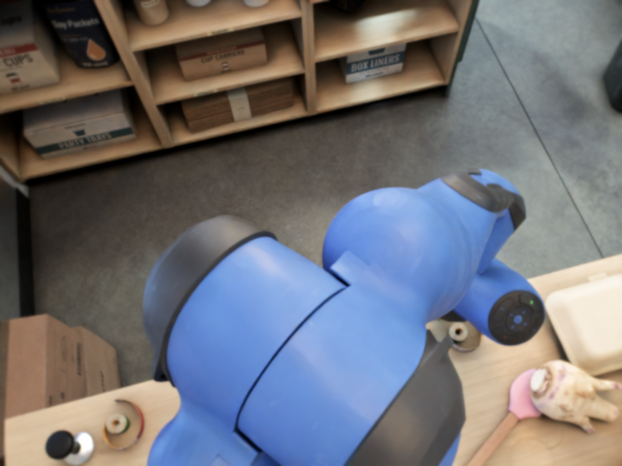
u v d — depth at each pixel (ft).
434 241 1.183
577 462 3.065
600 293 3.217
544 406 2.991
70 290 6.676
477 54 8.195
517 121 7.664
